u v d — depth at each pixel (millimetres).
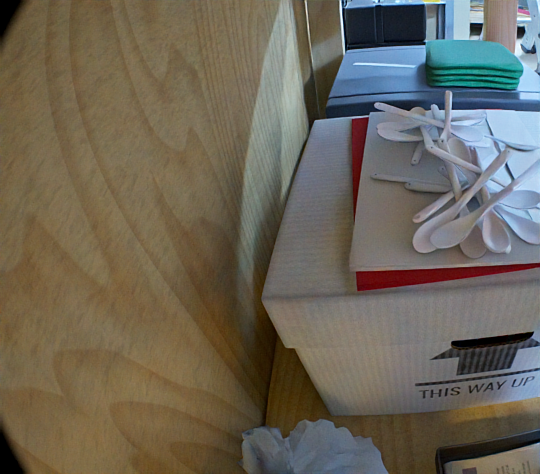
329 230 341
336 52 913
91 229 181
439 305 298
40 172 122
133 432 185
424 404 446
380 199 357
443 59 618
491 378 410
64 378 127
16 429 58
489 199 315
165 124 282
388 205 350
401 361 364
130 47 203
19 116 91
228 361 392
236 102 457
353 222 348
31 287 112
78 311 158
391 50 864
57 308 136
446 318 311
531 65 2184
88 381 152
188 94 321
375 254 302
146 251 254
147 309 247
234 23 416
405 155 418
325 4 816
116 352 193
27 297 106
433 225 315
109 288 198
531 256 298
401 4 919
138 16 201
